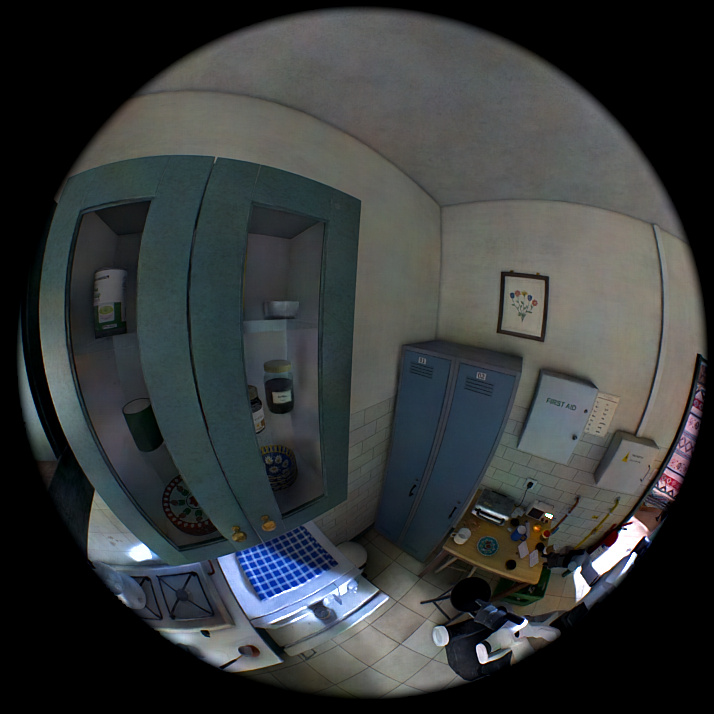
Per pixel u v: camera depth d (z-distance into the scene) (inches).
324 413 14.43
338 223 11.80
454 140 18.16
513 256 34.04
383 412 42.08
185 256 6.20
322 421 14.59
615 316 17.13
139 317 5.12
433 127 16.33
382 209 29.97
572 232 21.18
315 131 16.87
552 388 27.27
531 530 24.11
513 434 38.09
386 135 20.27
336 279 12.82
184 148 7.21
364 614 12.33
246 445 10.31
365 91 10.35
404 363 40.39
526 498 32.85
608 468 13.92
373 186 27.27
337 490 17.50
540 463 31.67
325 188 10.32
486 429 28.61
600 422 20.22
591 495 17.25
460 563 36.48
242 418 9.98
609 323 18.68
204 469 8.26
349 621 10.74
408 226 35.90
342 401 15.51
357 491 42.53
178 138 5.73
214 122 7.50
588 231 17.74
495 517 31.30
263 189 7.77
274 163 15.75
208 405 8.42
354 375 33.48
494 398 27.51
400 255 35.80
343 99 11.97
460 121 13.24
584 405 21.46
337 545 39.31
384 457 47.40
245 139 11.68
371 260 30.87
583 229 18.62
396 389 43.77
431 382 36.23
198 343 7.68
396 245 34.43
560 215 22.00
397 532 46.81
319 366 13.52
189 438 7.63
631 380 13.98
